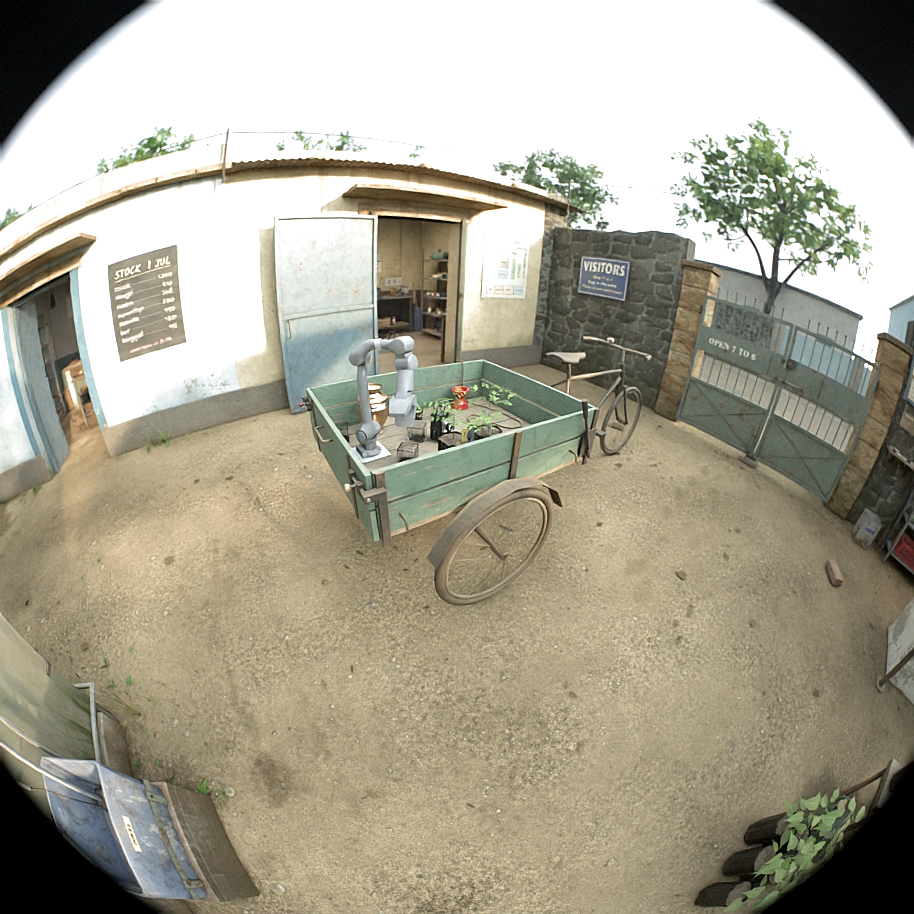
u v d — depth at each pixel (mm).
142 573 1351
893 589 992
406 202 3038
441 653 1290
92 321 1713
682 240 2838
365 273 3147
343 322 3240
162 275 2025
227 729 811
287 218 2317
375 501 1028
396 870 459
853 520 1814
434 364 5001
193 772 583
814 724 590
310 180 2389
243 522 1876
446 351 4508
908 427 1096
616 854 456
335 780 751
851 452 1748
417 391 1966
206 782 571
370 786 754
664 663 1177
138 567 1379
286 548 1740
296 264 2620
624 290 3707
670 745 824
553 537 1948
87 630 883
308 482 2299
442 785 784
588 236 3858
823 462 2066
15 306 939
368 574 1645
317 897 281
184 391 2658
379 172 2698
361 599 1505
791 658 989
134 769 441
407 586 1599
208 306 2461
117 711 628
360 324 3385
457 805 715
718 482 2513
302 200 2466
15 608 622
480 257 3878
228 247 2303
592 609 1489
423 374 1935
